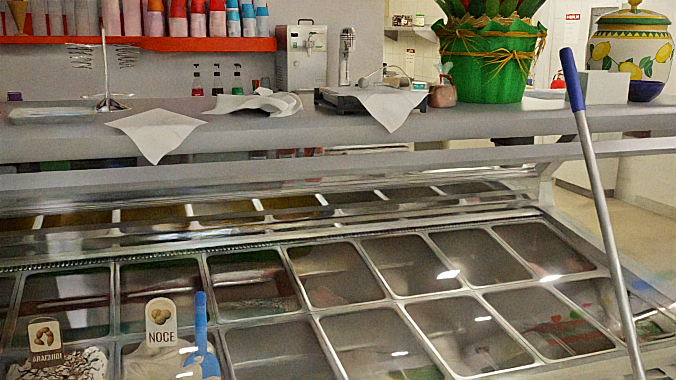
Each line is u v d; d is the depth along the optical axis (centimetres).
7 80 356.3
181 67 385.8
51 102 143.0
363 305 172.1
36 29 350.6
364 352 170.8
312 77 374.1
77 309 178.7
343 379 144.6
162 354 141.1
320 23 407.2
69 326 171.7
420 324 177.7
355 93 128.4
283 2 396.1
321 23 407.4
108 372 142.7
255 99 124.8
